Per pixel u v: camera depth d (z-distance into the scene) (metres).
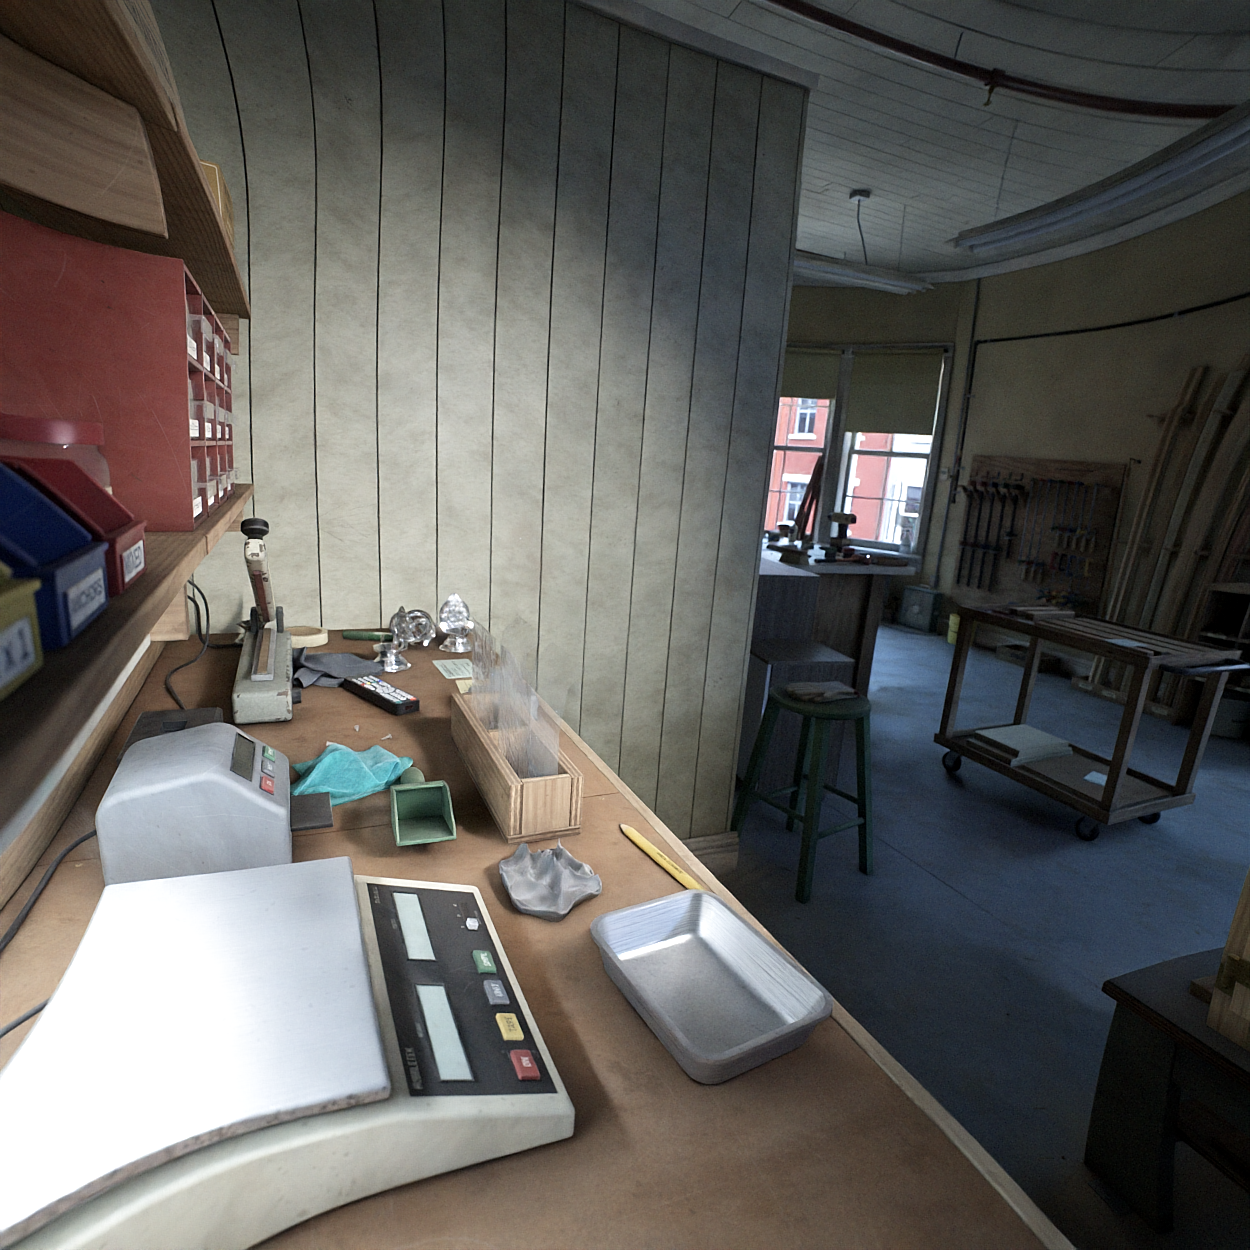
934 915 2.304
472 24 1.559
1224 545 4.367
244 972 0.474
